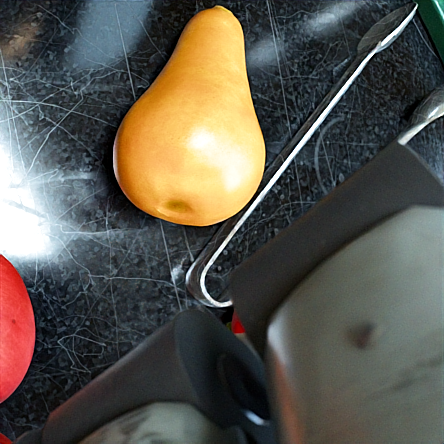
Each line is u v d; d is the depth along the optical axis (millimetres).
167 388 57
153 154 235
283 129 330
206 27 276
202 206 248
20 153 262
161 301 291
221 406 58
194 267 291
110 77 284
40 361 261
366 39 359
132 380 60
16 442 71
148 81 294
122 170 247
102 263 278
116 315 280
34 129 266
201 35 273
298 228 58
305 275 54
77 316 271
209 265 284
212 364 63
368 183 55
